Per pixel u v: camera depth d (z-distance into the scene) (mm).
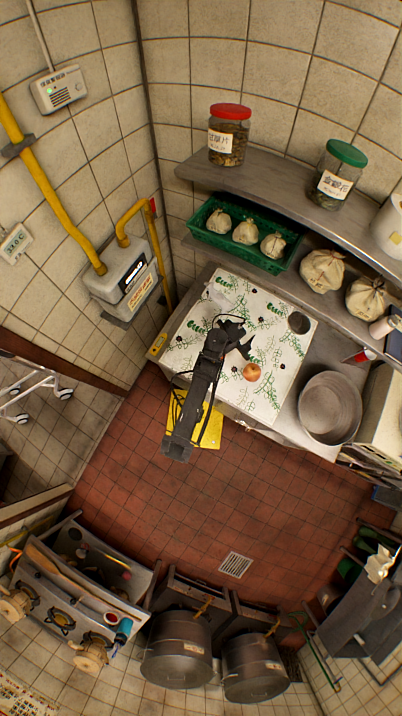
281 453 1747
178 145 583
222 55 243
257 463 1736
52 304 689
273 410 984
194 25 167
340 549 1521
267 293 1101
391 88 147
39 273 571
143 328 1508
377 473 1081
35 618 789
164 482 1715
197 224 706
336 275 599
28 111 228
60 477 1718
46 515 1374
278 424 972
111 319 981
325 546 1551
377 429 791
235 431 1792
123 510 1665
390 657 514
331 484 1675
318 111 301
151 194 802
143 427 1807
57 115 289
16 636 580
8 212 371
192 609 1175
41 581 861
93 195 569
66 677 488
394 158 293
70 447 1773
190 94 385
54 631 777
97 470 1735
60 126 319
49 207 466
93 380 1207
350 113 262
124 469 1738
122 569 1356
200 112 436
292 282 698
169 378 1710
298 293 690
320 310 677
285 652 1189
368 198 440
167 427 1793
